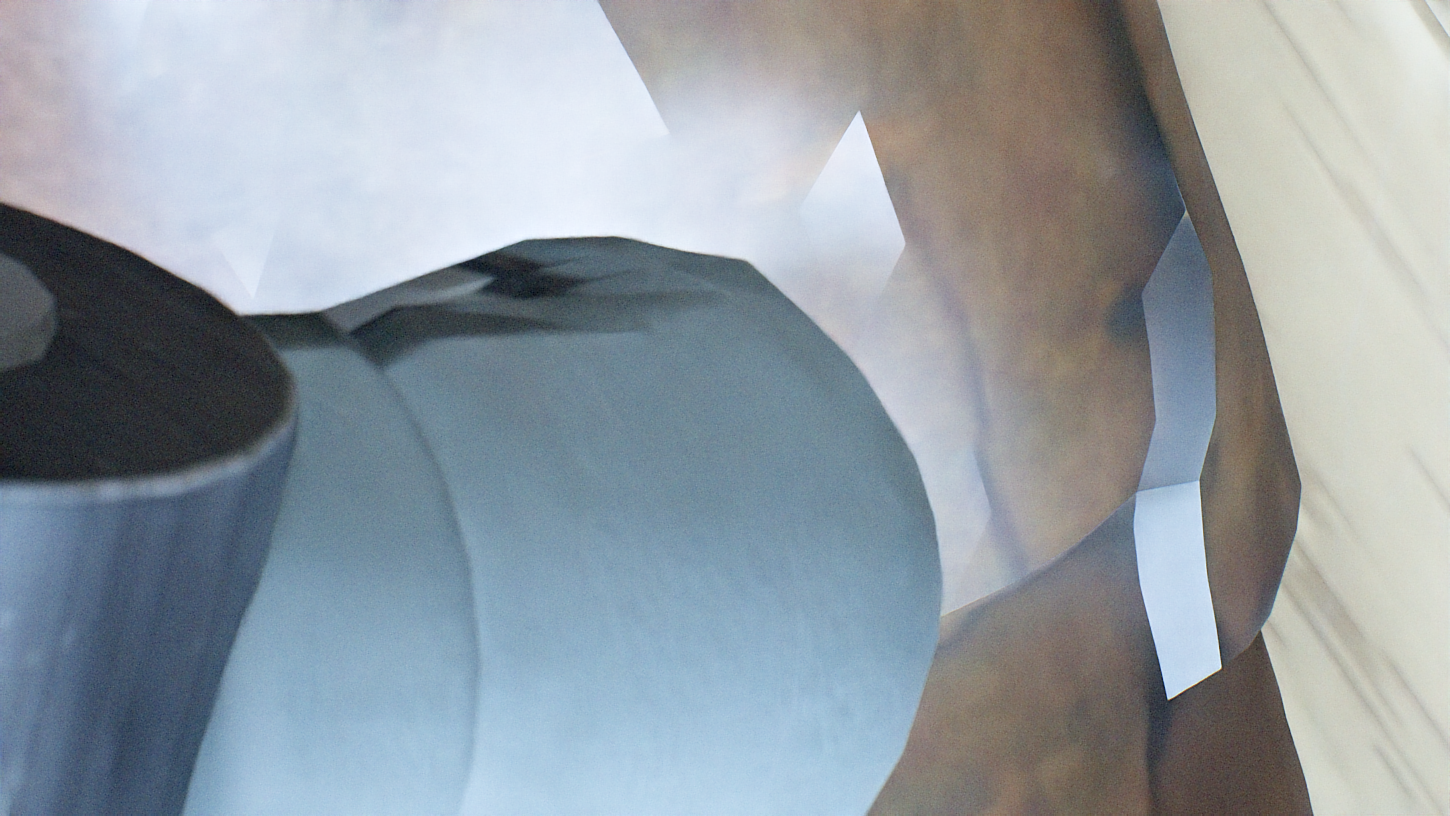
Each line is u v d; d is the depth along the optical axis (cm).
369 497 5.9
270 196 13.1
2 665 5.1
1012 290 14.3
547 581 6.1
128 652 5.3
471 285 7.0
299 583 5.7
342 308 6.8
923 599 6.9
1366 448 17.3
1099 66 14.4
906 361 14.1
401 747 5.8
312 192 13.1
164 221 13.0
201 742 5.6
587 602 6.2
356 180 13.1
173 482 5.2
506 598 6.1
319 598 5.7
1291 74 16.5
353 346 6.2
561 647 6.1
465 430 6.1
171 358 5.7
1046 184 14.3
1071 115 14.4
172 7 12.7
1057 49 14.3
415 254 13.3
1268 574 15.8
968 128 14.0
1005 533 14.5
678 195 13.5
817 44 13.5
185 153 12.9
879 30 13.6
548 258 7.1
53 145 12.9
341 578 5.8
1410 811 18.2
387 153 13.1
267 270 13.2
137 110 12.8
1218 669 15.6
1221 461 15.2
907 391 14.1
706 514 6.4
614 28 13.0
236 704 5.6
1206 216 15.1
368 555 5.8
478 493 6.1
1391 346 16.9
